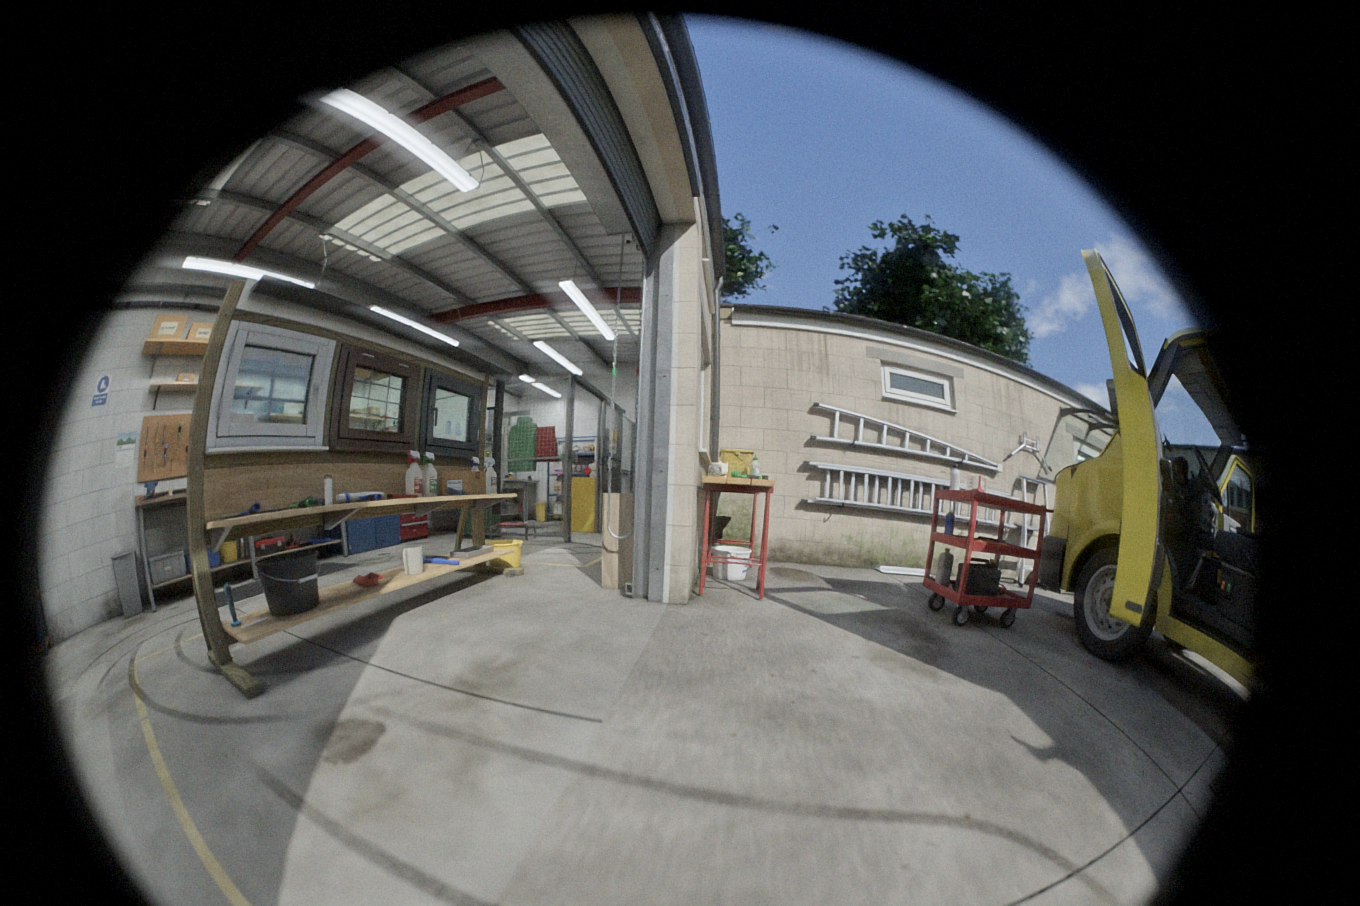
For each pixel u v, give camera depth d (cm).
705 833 56.8
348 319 102.7
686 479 185.9
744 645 147.9
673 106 47.3
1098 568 105.2
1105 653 92.5
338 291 236.6
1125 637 78.3
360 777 58.2
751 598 217.6
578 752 80.5
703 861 50.1
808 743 83.3
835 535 333.6
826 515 331.0
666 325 166.0
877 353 277.3
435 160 68.7
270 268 127.7
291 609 98.3
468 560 210.8
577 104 35.9
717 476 203.7
